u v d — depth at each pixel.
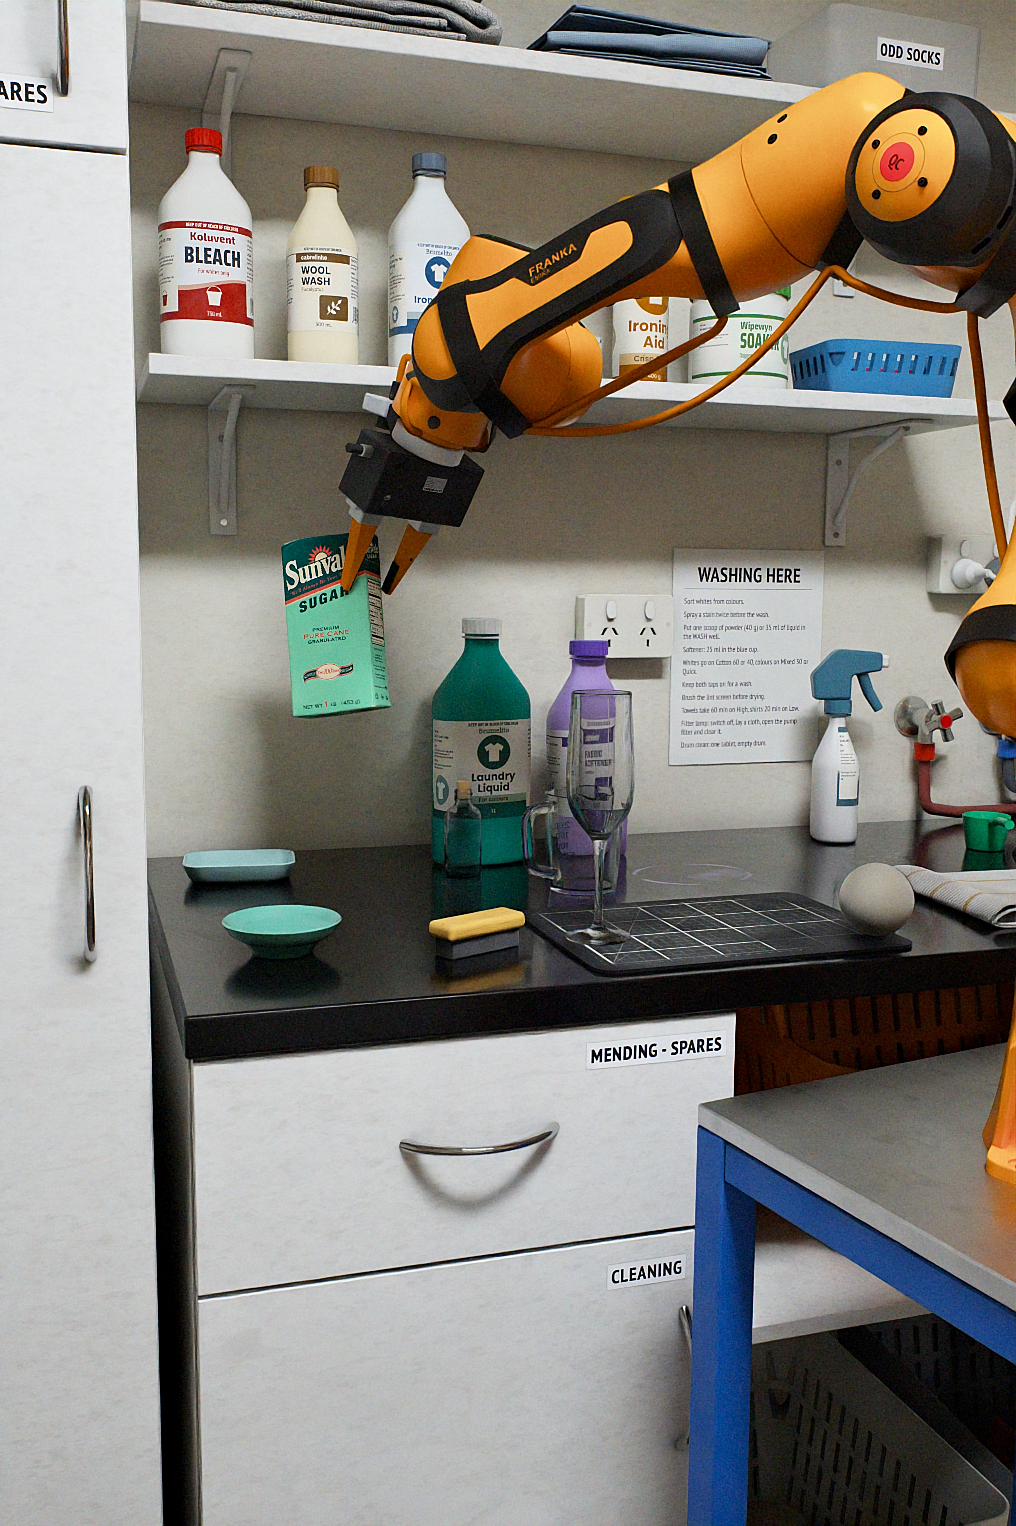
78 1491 1.070
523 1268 1.123
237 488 1.568
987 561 1.837
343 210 1.566
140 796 1.020
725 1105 1.024
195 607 1.570
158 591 1.556
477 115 1.518
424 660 1.658
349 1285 1.079
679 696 1.761
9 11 0.932
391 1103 1.071
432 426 1.254
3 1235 1.029
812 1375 1.755
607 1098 1.127
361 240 1.576
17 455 0.967
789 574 1.787
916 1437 1.556
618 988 1.112
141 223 1.504
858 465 1.733
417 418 1.264
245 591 1.585
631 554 1.721
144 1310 1.068
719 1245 1.013
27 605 0.981
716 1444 1.032
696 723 1.773
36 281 0.957
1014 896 1.401
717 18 1.670
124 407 0.984
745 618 1.776
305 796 1.634
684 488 1.731
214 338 1.401
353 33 1.326
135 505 0.995
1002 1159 0.908
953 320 1.817
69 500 0.981
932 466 1.834
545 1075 1.108
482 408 1.148
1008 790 1.932
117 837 1.019
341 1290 1.078
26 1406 1.050
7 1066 1.015
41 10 0.937
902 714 1.858
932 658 1.869
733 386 1.488
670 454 1.720
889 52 1.532
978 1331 0.794
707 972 1.139
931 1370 1.882
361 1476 1.102
